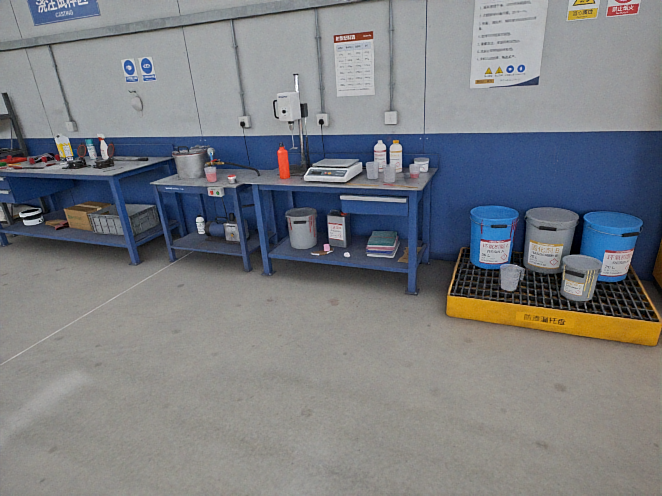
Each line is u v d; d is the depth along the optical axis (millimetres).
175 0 3381
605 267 2545
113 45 3779
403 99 3006
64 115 4350
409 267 2836
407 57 2889
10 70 4396
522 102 2730
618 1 2358
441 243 3317
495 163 2936
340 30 2988
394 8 2803
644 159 2598
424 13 2747
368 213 2818
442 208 3205
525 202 2960
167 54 3602
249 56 3325
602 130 2623
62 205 4928
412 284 2877
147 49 3659
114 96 4001
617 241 2460
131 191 4405
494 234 2729
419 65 2879
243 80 3425
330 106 3231
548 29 2530
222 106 3594
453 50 2766
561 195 2855
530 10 2525
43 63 4183
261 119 3500
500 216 2742
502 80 2722
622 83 2495
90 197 4686
